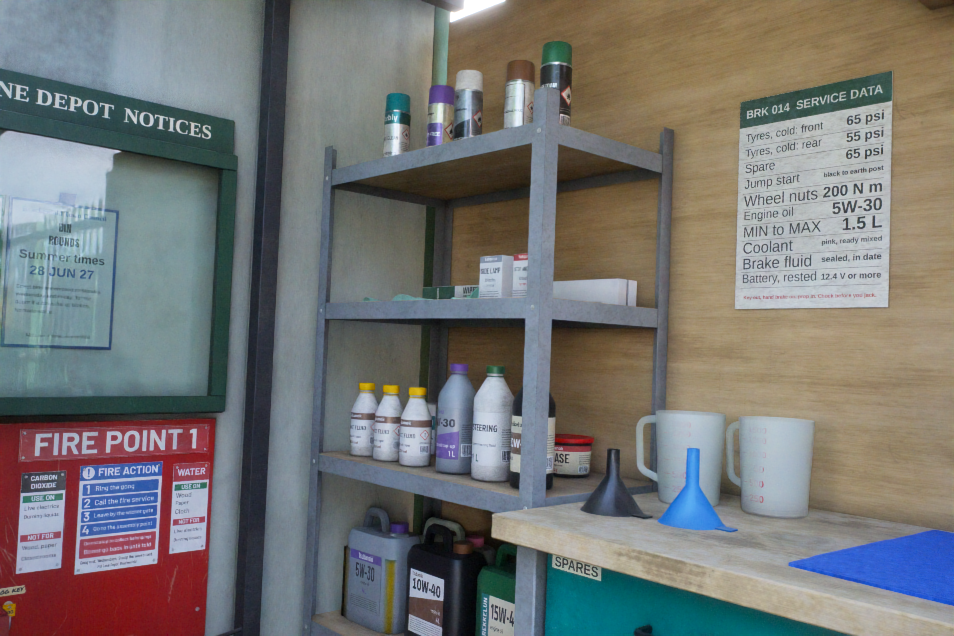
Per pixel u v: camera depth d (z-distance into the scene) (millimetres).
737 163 1751
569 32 2115
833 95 1606
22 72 1752
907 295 1491
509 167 1962
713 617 1162
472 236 2337
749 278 1712
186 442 1960
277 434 2138
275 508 2133
